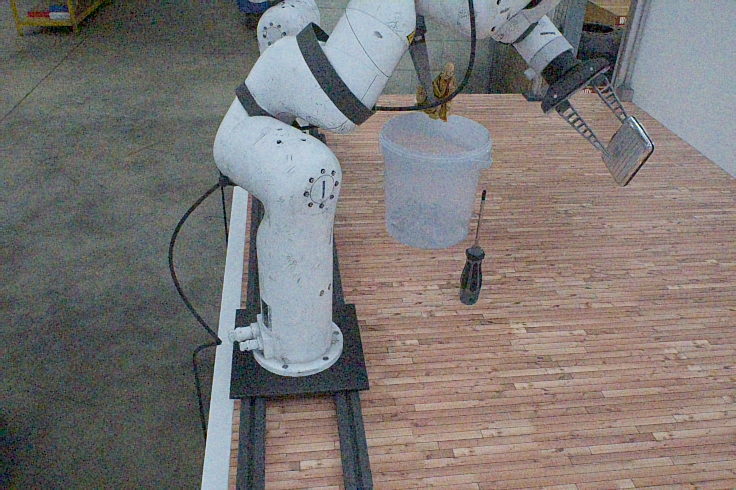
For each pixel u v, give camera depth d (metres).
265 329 0.843
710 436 0.829
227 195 3.247
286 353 0.840
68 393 2.074
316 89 0.711
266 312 0.822
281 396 0.859
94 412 2.011
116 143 3.730
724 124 1.525
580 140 1.654
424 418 0.836
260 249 0.774
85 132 3.846
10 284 2.551
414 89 4.552
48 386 2.096
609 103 1.104
